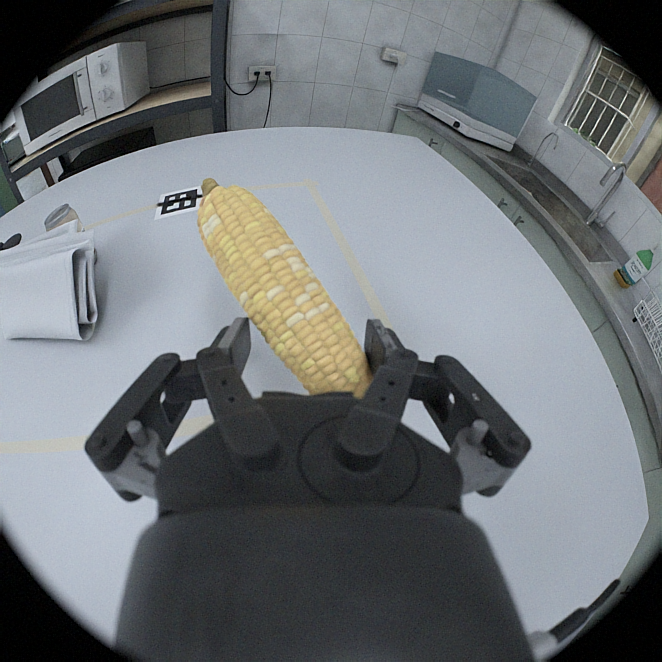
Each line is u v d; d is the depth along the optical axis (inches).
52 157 15.05
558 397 11.47
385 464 2.39
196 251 12.35
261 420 2.42
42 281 6.51
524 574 6.33
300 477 2.21
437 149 38.09
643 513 7.15
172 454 2.20
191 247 12.45
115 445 2.05
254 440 2.18
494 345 12.44
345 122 44.51
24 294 6.46
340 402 3.25
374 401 2.94
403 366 4.02
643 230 20.92
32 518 3.73
